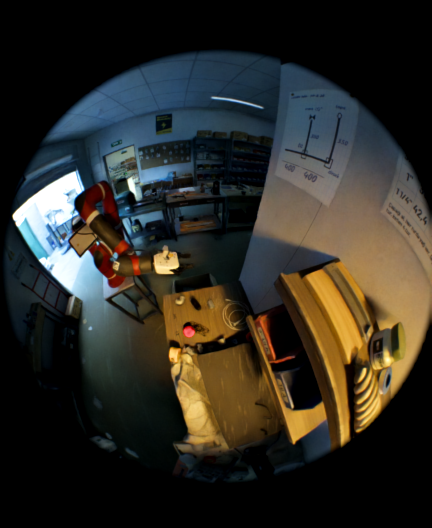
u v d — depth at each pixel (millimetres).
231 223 2547
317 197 197
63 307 1038
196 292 718
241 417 258
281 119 163
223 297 708
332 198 162
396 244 56
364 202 100
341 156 98
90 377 641
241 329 590
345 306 109
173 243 2318
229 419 253
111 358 949
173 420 611
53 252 2036
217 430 229
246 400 314
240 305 677
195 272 1913
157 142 1943
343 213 151
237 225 2510
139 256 456
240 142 2447
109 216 537
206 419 253
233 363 425
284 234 342
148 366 1014
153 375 955
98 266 609
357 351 67
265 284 505
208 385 359
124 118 970
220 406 297
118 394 657
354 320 94
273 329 253
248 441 158
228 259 2118
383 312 80
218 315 638
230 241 2424
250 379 377
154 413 626
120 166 4966
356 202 116
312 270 159
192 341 542
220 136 2044
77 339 908
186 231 2297
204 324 603
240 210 2806
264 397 317
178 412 698
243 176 3218
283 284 140
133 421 450
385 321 72
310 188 205
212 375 388
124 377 843
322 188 176
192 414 263
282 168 260
